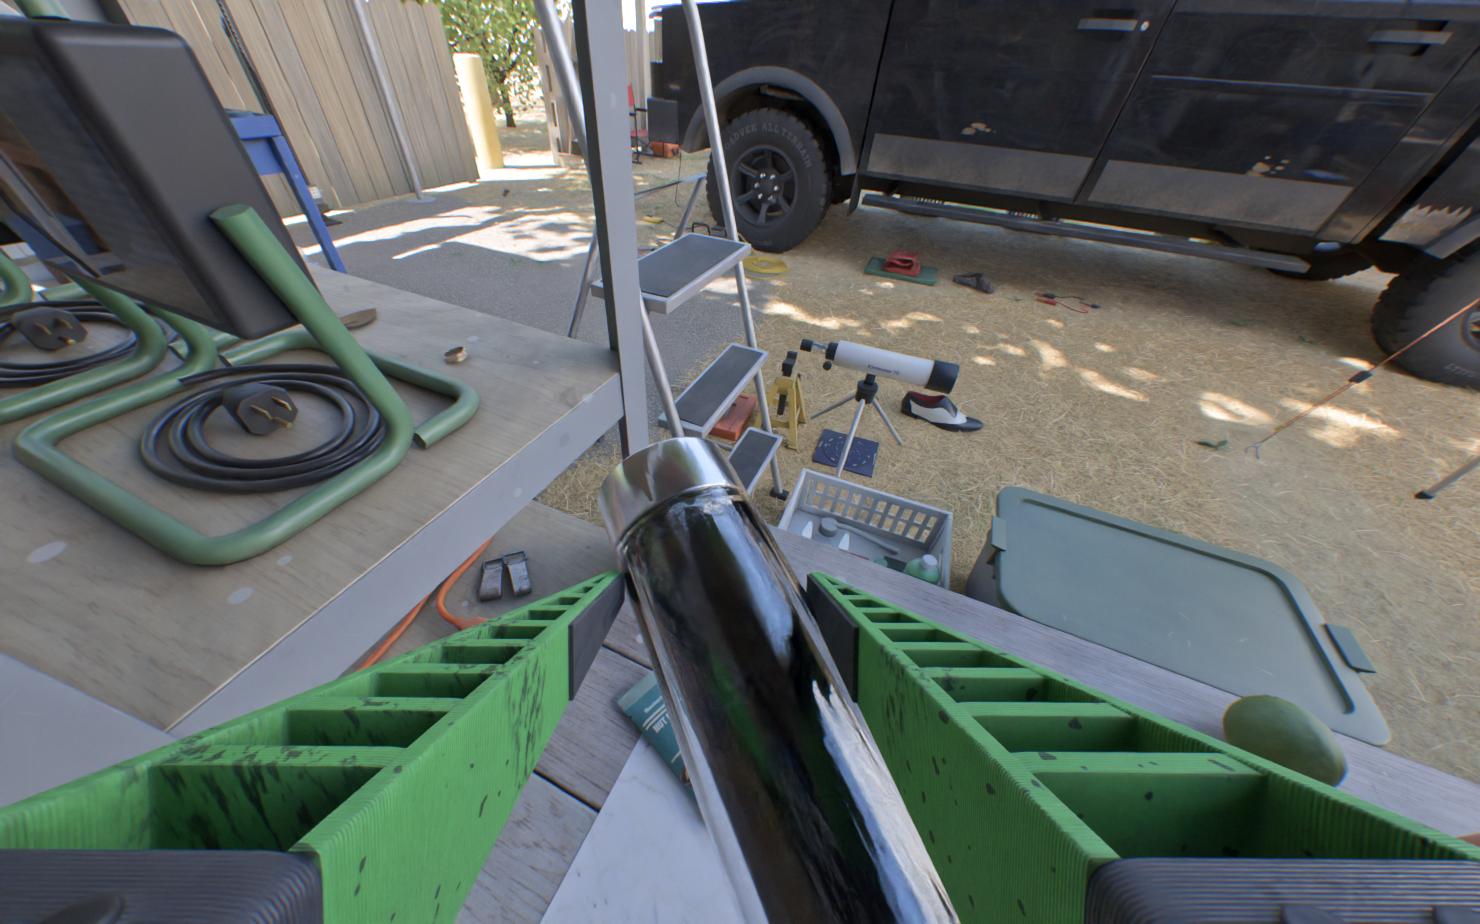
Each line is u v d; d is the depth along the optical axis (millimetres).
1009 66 2227
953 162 2529
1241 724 377
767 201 3147
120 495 267
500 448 338
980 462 1630
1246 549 1393
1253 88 1971
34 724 156
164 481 296
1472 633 1210
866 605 109
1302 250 2558
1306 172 2050
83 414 324
